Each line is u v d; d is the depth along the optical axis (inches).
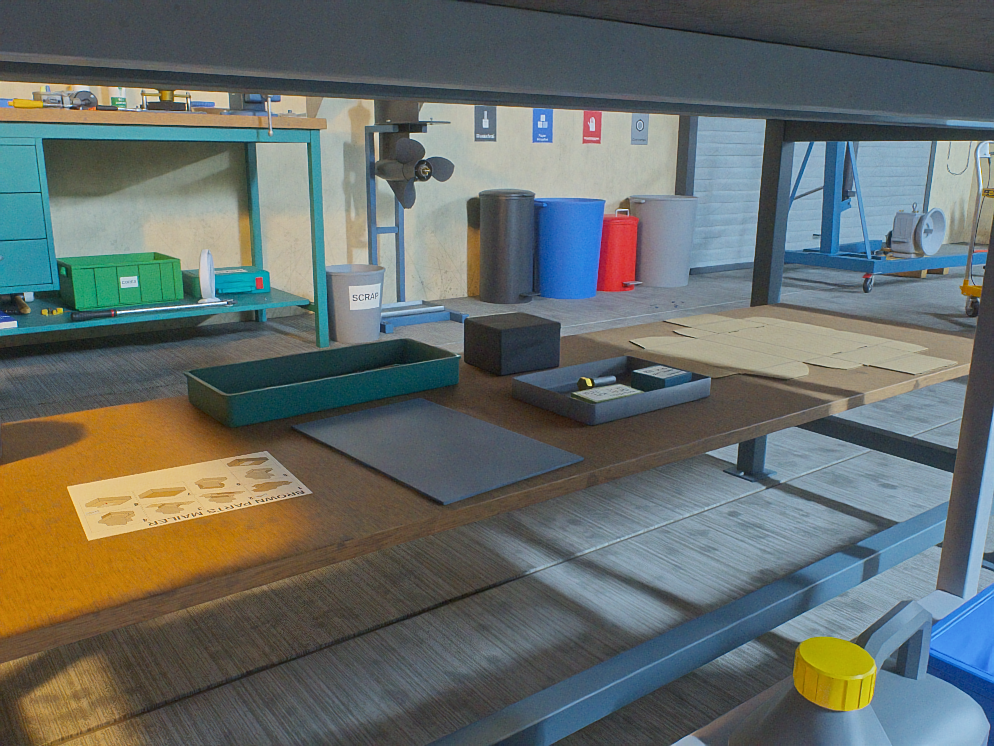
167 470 36.52
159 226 145.25
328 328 143.03
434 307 159.79
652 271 202.49
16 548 29.32
